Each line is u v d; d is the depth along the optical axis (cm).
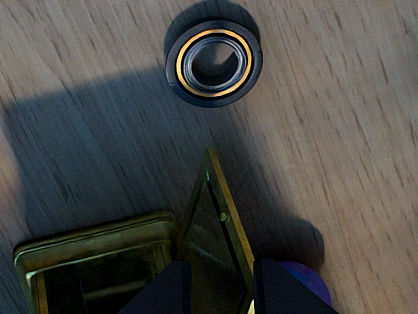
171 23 36.4
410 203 42.9
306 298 24.3
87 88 37.2
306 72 38.5
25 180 38.9
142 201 40.4
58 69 36.6
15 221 39.8
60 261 39.7
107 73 37.0
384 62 38.9
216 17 36.4
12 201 39.3
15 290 41.6
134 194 40.1
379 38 38.3
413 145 41.3
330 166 41.1
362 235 43.4
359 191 42.1
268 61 38.0
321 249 43.4
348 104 39.6
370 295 45.4
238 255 33.3
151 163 39.5
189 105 38.4
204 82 37.3
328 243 43.3
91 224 40.5
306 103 39.3
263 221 42.0
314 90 39.0
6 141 37.8
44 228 40.2
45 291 38.7
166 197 40.5
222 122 39.1
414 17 38.0
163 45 36.8
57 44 36.0
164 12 36.1
